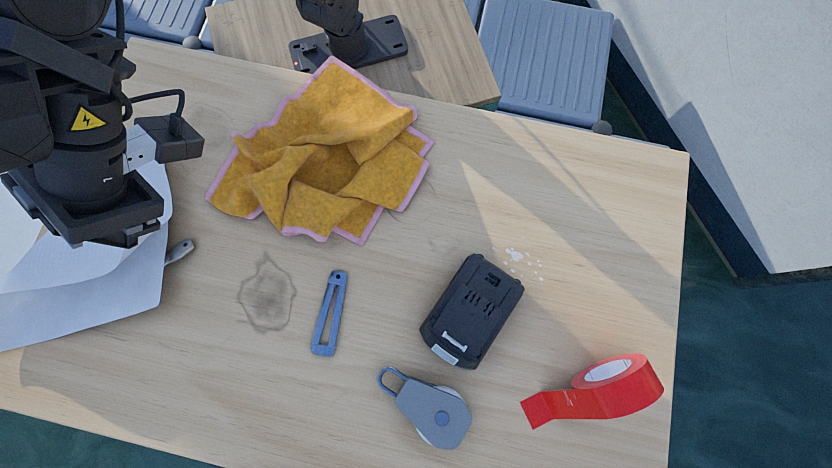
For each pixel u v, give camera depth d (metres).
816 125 1.146
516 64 1.401
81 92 0.260
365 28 0.646
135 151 0.335
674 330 0.468
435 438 0.414
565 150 0.521
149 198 0.349
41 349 0.460
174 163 0.515
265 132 0.510
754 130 1.325
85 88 0.261
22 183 0.314
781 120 1.230
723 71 1.337
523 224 0.498
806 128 1.174
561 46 1.421
